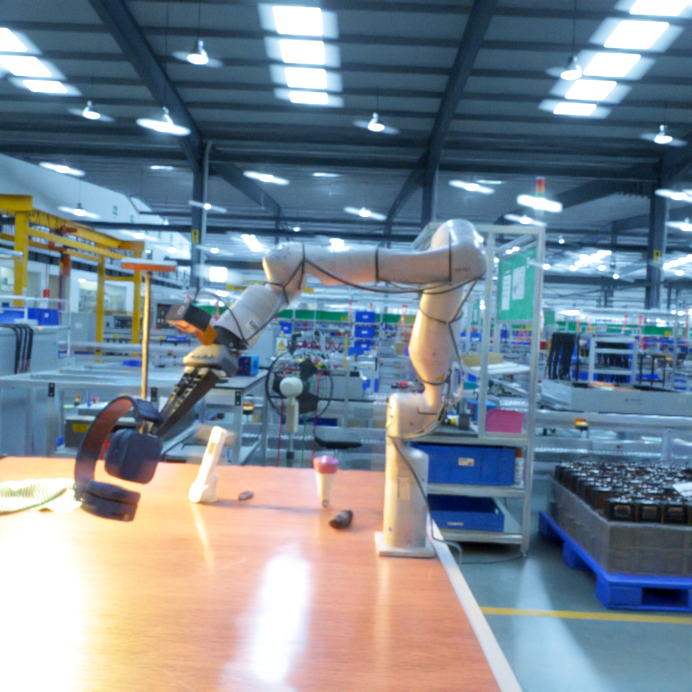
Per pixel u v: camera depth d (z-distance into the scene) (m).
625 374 8.005
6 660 0.906
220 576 1.234
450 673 0.925
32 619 1.029
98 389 3.388
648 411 5.260
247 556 1.344
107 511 0.967
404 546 1.395
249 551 1.373
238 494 1.813
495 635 2.917
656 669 2.683
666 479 3.918
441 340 1.246
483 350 3.890
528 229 3.865
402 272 1.137
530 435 3.903
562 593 3.422
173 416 1.023
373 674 0.913
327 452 5.282
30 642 0.958
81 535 1.424
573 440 5.256
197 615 1.069
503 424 3.959
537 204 3.862
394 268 1.135
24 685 0.848
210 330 1.073
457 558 3.870
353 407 5.266
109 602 1.102
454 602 1.165
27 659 0.911
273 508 1.694
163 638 0.988
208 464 1.729
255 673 0.902
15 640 0.962
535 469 5.266
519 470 4.020
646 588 3.542
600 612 3.209
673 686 2.558
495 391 4.937
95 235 14.579
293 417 3.893
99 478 1.918
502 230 3.867
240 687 0.866
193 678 0.882
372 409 5.261
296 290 1.183
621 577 3.285
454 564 1.360
